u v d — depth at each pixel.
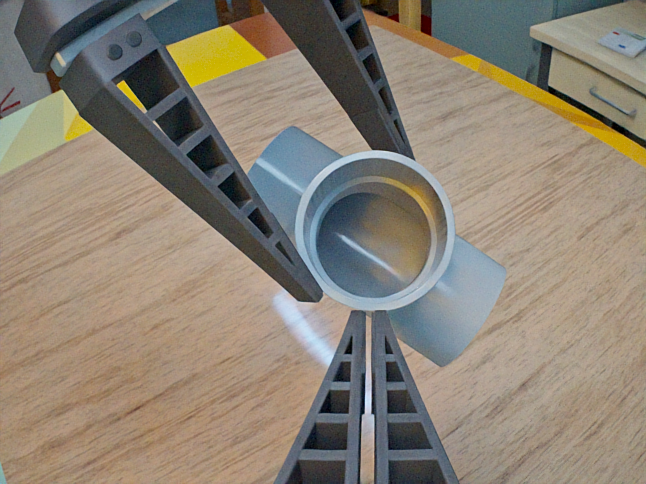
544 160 0.682
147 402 0.470
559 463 0.394
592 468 0.386
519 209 0.617
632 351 0.461
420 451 0.122
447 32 1.743
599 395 0.434
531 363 0.468
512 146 0.708
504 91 0.819
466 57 0.919
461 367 0.474
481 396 0.450
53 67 0.142
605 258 0.550
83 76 0.138
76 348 0.518
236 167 0.165
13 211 0.697
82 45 0.141
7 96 1.843
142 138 0.151
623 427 0.407
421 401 0.139
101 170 0.743
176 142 0.166
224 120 0.806
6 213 0.696
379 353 0.161
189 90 0.152
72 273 0.597
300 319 0.528
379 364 0.156
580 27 1.234
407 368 0.153
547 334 0.488
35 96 2.028
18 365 0.504
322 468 0.124
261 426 0.448
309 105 0.817
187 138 0.155
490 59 1.636
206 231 0.629
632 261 0.543
